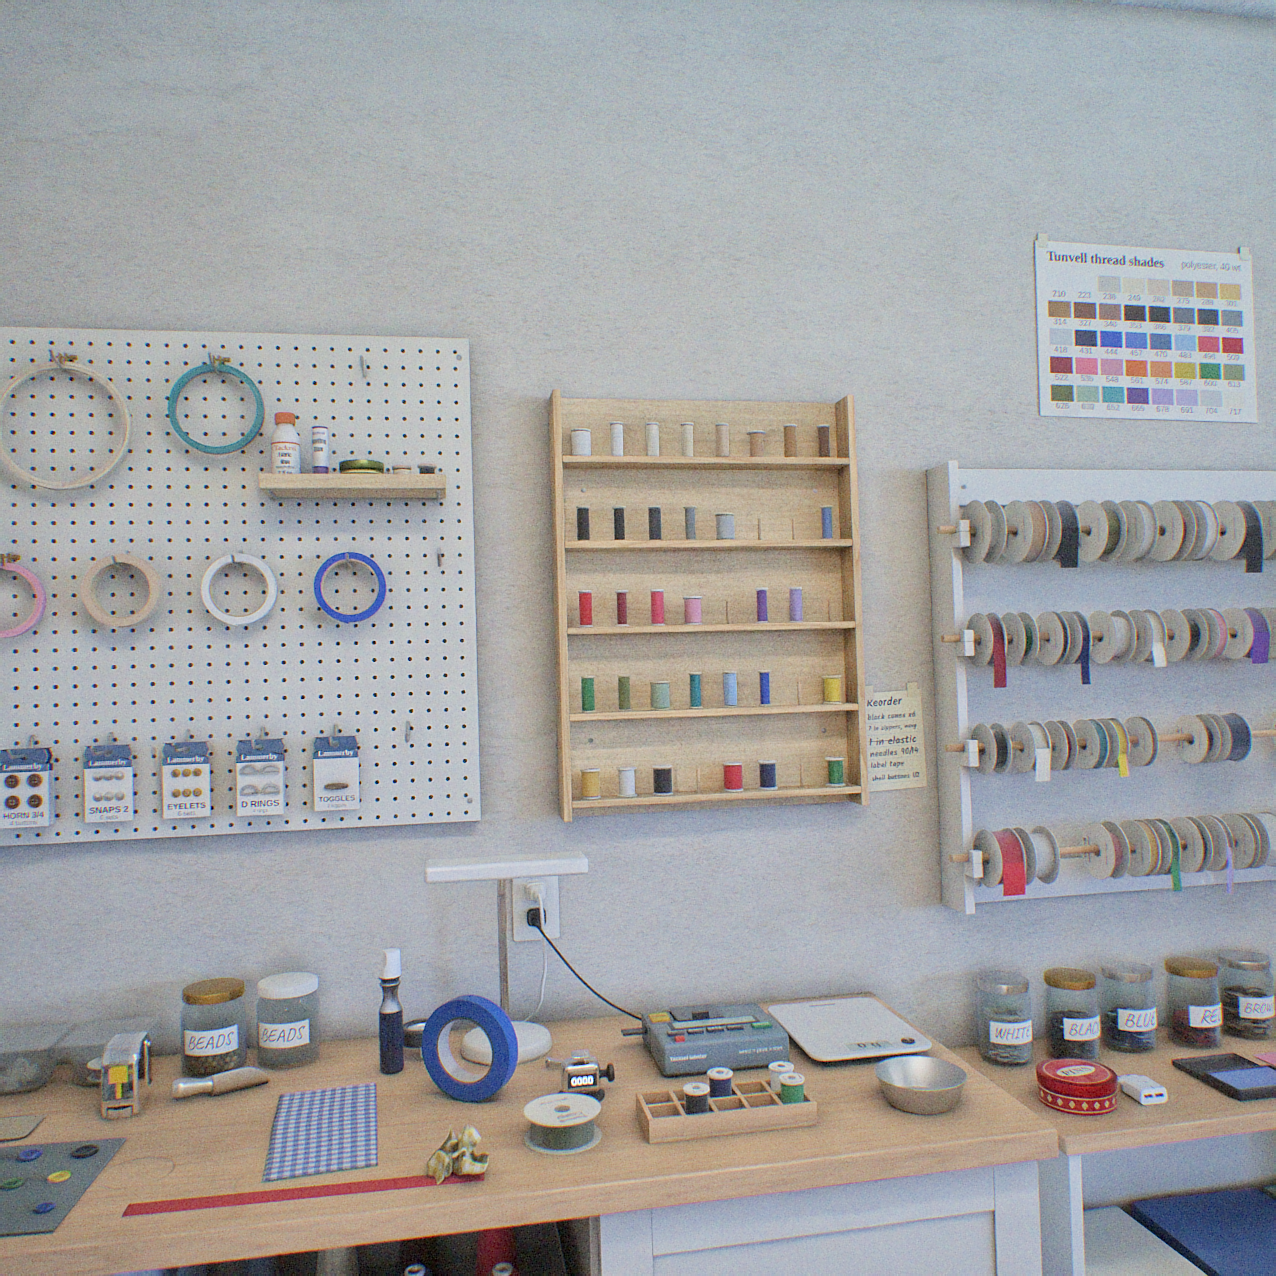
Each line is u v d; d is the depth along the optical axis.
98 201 1.541
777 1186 1.131
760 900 1.684
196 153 1.568
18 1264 0.995
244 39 1.587
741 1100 1.236
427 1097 1.335
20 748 1.456
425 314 1.621
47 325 1.523
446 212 1.632
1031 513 1.652
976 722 1.762
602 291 1.673
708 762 1.669
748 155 1.725
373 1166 1.152
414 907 1.587
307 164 1.597
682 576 1.672
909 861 1.732
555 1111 1.203
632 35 1.696
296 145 1.595
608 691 1.644
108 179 1.545
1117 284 1.836
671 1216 1.130
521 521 1.637
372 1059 1.472
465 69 1.645
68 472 1.495
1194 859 1.700
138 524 1.509
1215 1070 1.557
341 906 1.568
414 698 1.571
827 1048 1.414
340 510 1.561
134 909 1.516
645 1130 1.210
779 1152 1.157
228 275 1.571
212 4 1.580
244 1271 1.324
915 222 1.774
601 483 1.653
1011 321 1.799
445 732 1.577
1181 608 1.839
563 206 1.666
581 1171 1.127
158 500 1.515
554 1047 1.499
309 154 1.598
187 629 1.516
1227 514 1.746
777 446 1.708
